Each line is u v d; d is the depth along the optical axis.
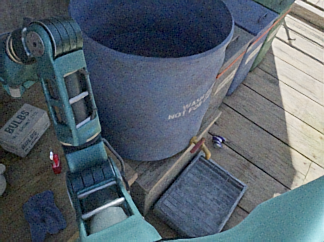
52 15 0.944
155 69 0.738
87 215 0.325
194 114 1.019
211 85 0.997
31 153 0.669
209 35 1.152
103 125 0.977
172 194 1.501
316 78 2.596
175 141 1.077
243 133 1.935
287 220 0.094
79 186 0.405
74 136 0.410
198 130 1.274
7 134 0.624
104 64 0.750
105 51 0.699
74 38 0.384
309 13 3.392
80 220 0.306
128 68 0.733
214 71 0.914
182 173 1.514
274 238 0.089
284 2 2.085
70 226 0.572
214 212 1.476
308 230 0.082
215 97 1.727
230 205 1.524
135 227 0.273
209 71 0.878
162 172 1.125
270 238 0.091
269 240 0.090
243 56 1.824
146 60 0.702
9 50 0.397
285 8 2.010
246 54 1.811
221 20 1.041
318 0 4.986
